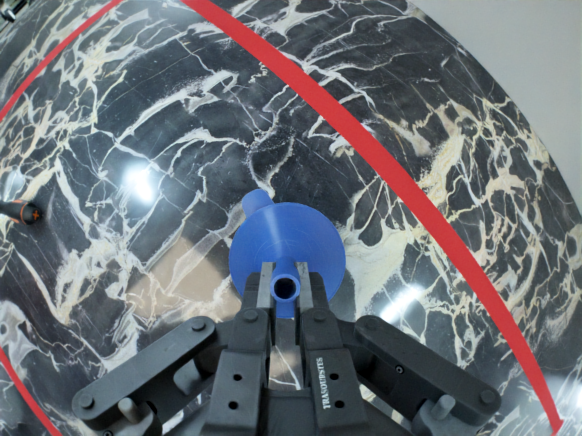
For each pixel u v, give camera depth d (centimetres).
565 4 11.9
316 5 29.2
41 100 24.6
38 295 21.6
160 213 24.3
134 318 22.7
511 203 27.6
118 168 24.5
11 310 20.7
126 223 23.8
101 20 26.9
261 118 26.3
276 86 26.9
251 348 7.9
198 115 25.8
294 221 17.8
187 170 25.0
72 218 23.3
